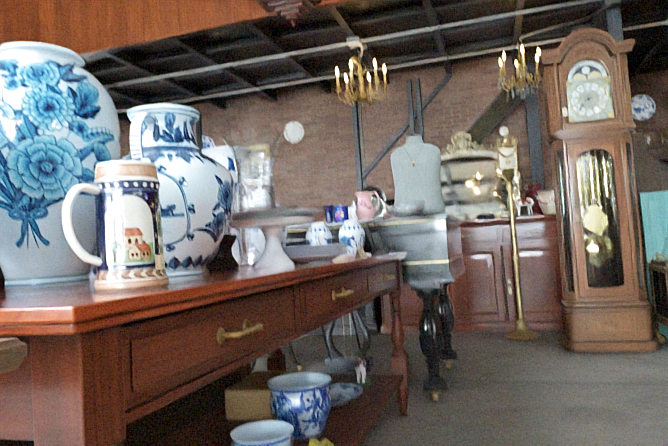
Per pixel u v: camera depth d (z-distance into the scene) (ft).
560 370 10.487
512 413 8.139
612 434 7.043
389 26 14.323
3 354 1.570
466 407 8.577
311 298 4.537
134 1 13.400
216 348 3.000
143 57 15.354
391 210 16.713
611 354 11.541
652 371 9.971
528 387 9.467
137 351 2.360
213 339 2.977
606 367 10.482
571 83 12.193
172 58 15.074
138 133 3.357
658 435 6.907
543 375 10.201
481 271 15.403
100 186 2.611
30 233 3.735
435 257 8.713
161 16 13.160
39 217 3.723
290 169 19.301
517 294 14.270
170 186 3.289
